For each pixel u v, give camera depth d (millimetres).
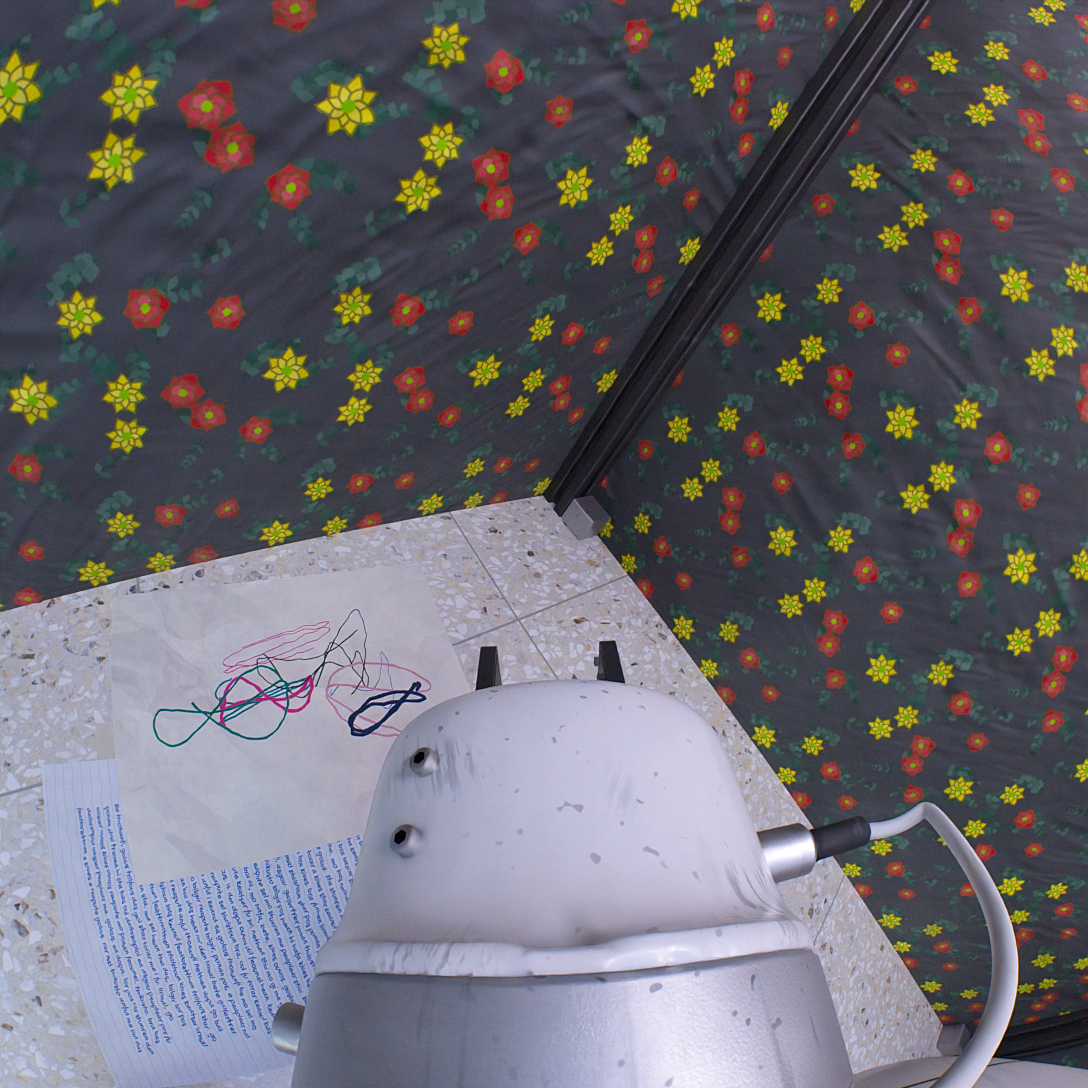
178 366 195
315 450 312
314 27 99
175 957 143
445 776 66
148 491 238
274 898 200
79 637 227
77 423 170
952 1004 244
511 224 250
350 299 234
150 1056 90
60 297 120
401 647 360
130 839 174
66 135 70
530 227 259
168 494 251
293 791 250
